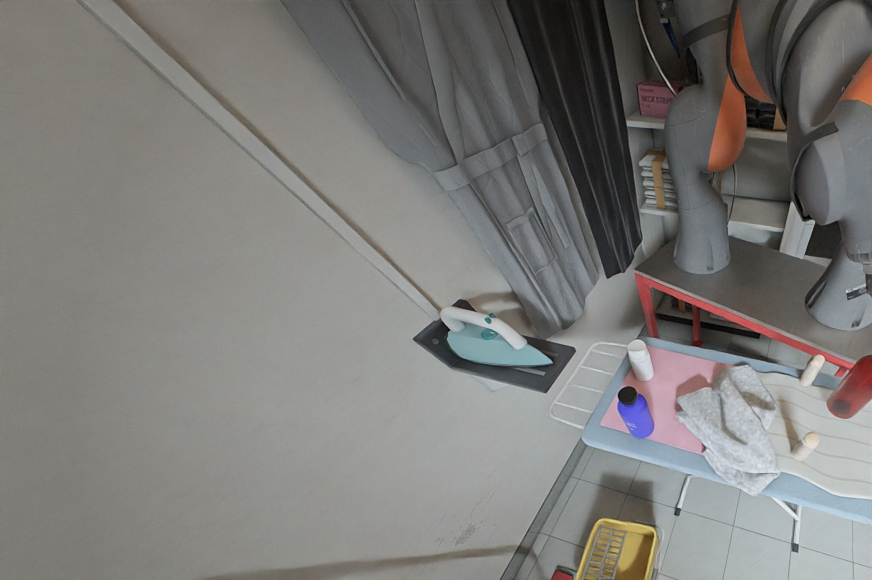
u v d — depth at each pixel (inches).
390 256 22.73
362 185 20.35
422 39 19.32
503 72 24.45
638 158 51.83
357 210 20.39
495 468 38.29
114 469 14.35
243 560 19.08
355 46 16.49
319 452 21.41
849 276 29.19
